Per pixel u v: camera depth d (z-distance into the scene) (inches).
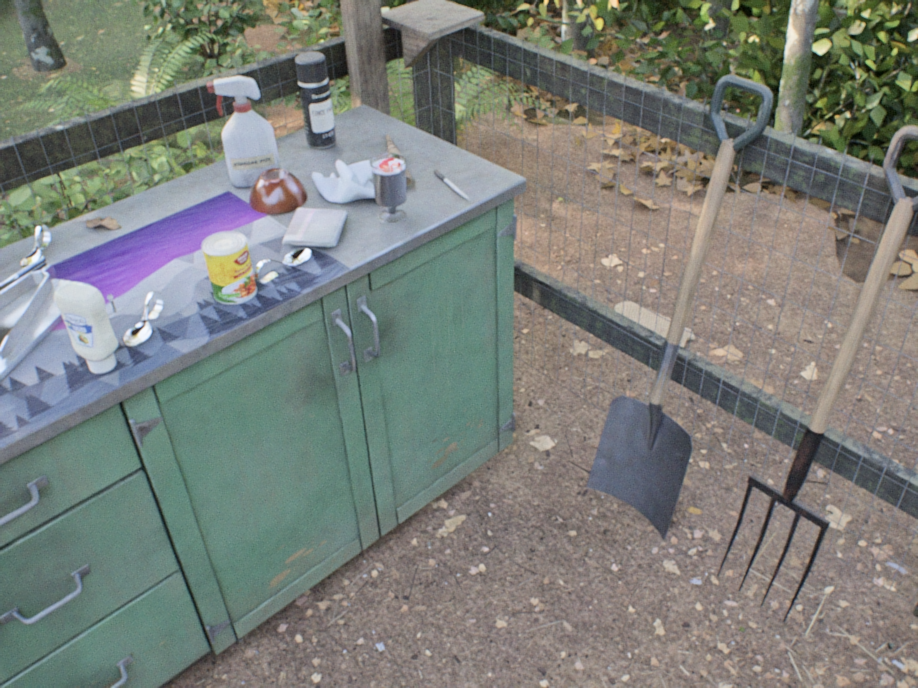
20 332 58.03
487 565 84.74
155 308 60.67
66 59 191.19
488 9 220.06
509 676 75.71
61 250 67.20
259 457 67.52
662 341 87.99
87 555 60.13
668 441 84.05
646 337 88.60
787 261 122.41
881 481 74.98
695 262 74.16
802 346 108.25
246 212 70.52
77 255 66.48
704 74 179.33
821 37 150.81
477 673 76.03
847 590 81.12
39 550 57.17
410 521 89.21
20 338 57.97
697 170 142.83
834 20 149.93
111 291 62.65
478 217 72.34
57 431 53.13
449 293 74.53
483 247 74.92
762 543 85.59
